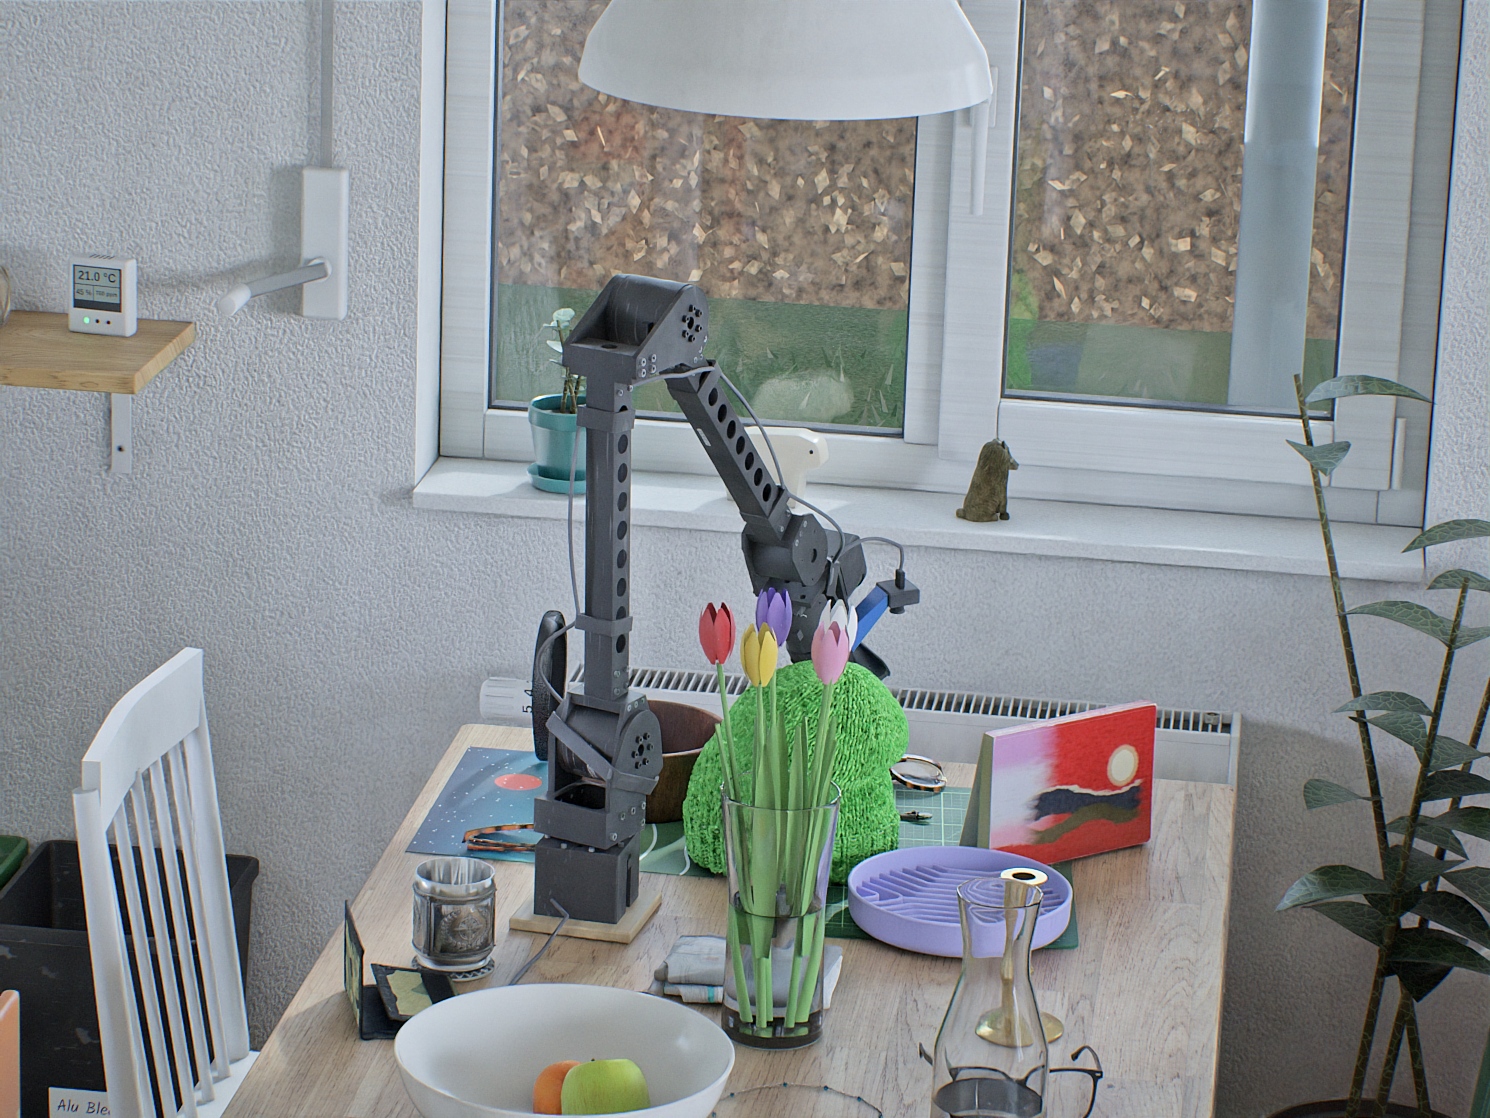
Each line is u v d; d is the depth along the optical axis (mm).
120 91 5195
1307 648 5169
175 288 5246
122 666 5375
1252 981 5280
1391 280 5164
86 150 5219
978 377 5260
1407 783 5194
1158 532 5190
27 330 5178
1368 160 5133
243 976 5385
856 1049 4004
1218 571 5161
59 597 5364
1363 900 5237
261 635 5341
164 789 4510
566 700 4267
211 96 5182
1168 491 5284
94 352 5088
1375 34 5096
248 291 5169
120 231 5238
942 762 4785
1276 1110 5317
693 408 4324
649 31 3700
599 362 4160
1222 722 5161
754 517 4466
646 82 3685
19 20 5190
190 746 4610
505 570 5279
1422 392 5212
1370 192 5142
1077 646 5206
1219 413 5264
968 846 4475
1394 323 5176
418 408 5257
